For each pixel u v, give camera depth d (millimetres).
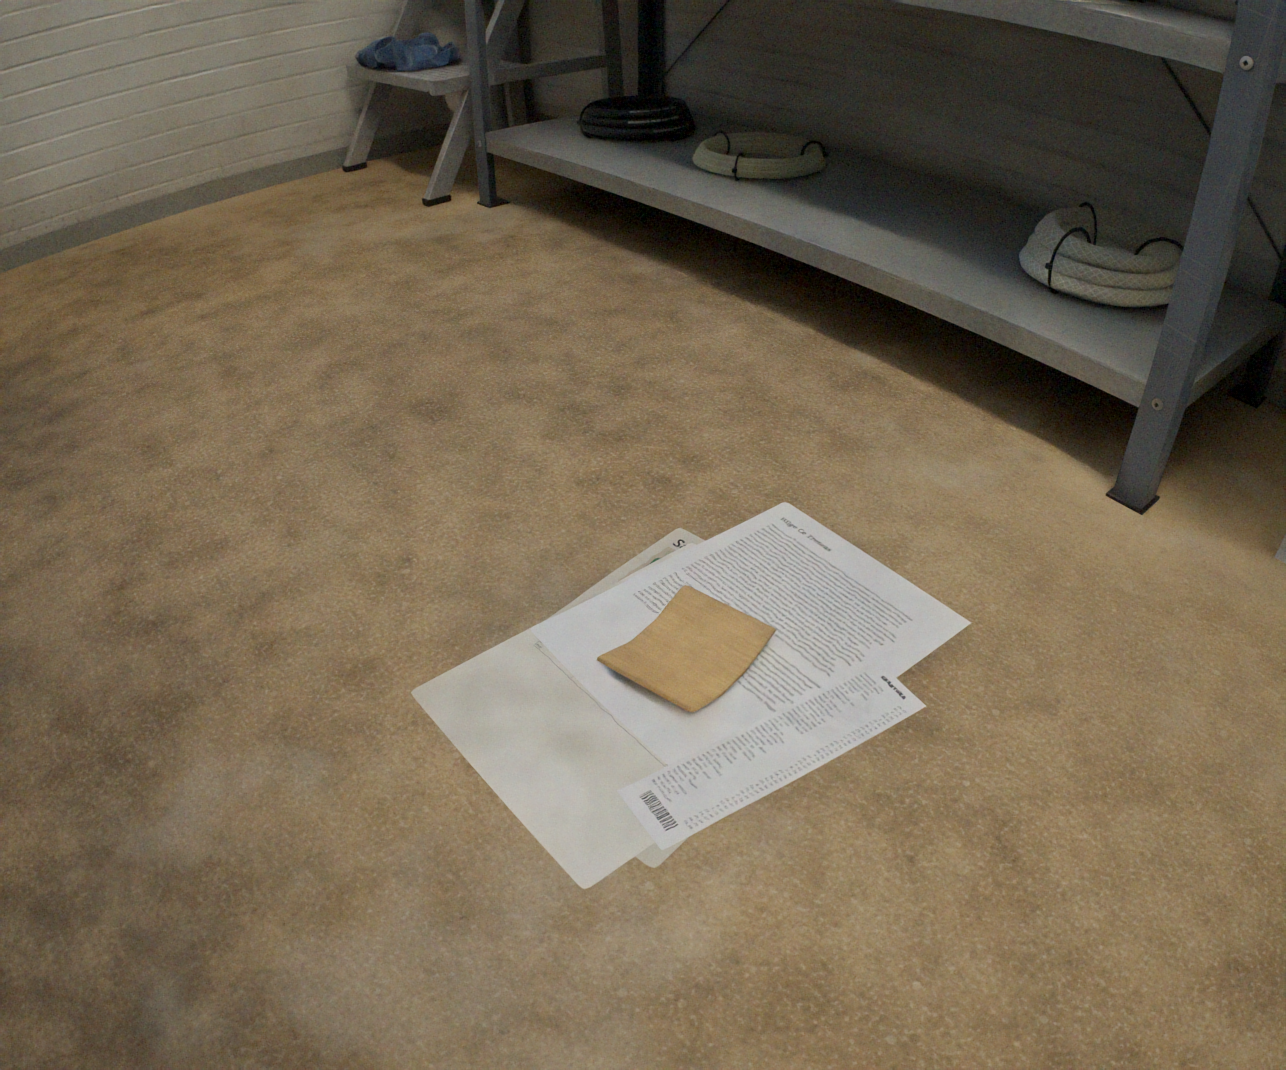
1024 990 484
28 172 1405
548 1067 453
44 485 885
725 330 1153
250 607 738
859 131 1386
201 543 806
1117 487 867
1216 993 471
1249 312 959
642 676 664
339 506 852
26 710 635
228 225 1558
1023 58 1117
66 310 1277
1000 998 481
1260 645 708
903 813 588
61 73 1354
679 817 585
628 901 537
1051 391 1048
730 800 595
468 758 621
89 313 1260
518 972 498
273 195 1698
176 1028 452
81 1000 457
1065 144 1132
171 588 756
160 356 1124
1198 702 659
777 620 732
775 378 1053
